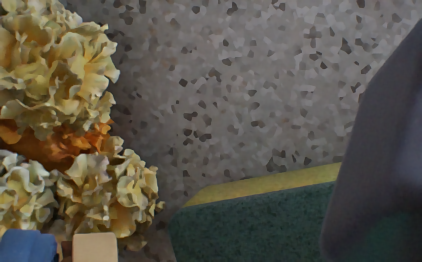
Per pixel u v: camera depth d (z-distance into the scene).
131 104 0.389
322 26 0.351
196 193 0.389
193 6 0.367
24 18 0.349
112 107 0.392
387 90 0.096
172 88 0.380
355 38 0.348
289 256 0.344
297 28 0.354
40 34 0.349
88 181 0.366
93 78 0.357
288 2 0.353
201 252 0.357
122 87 0.388
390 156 0.084
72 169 0.363
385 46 0.344
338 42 0.350
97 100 0.371
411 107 0.085
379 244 0.090
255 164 0.376
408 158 0.082
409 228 0.085
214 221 0.352
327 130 0.361
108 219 0.366
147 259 0.406
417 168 0.081
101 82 0.356
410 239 0.087
